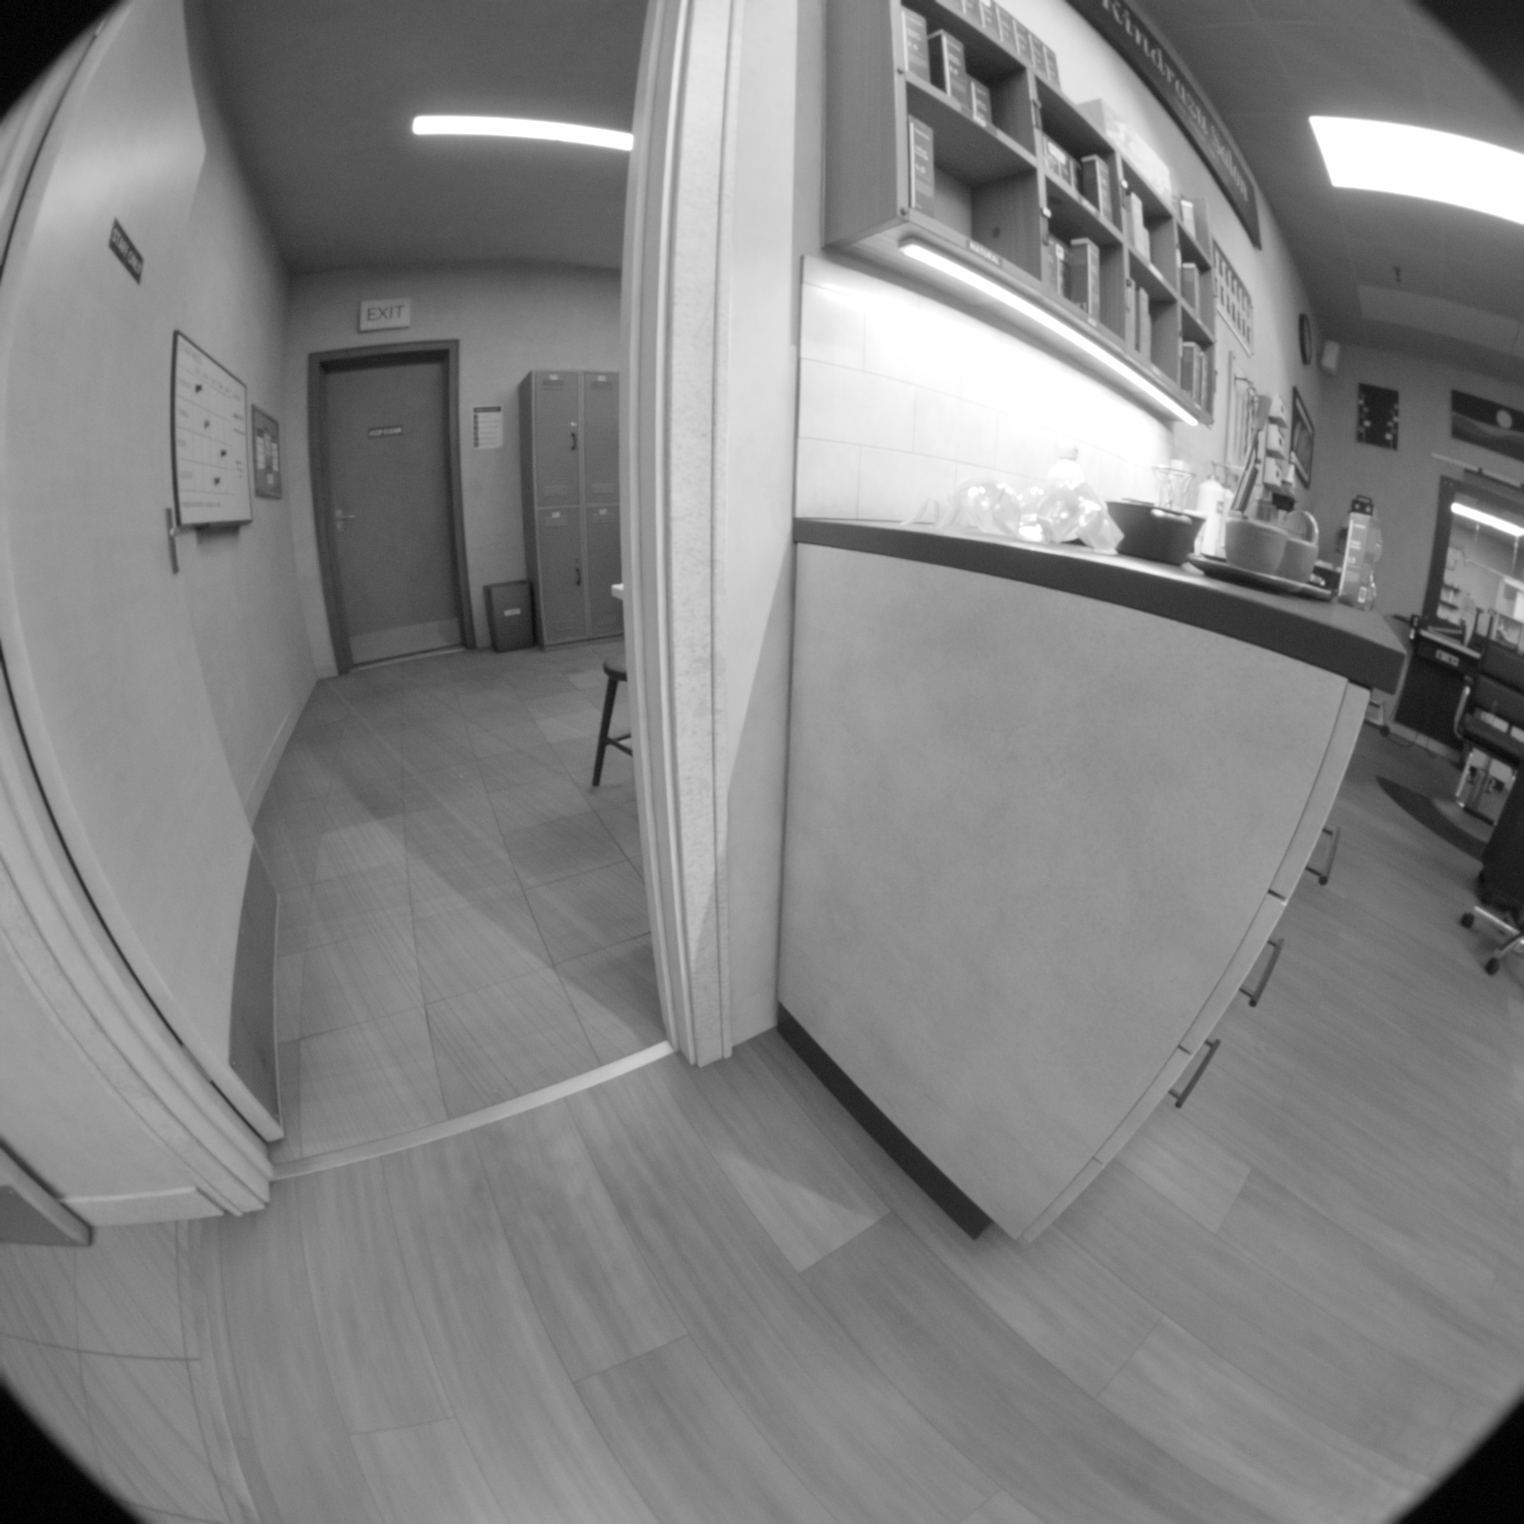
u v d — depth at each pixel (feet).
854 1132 2.793
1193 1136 2.443
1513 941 2.528
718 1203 2.389
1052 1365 1.450
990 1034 1.884
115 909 1.418
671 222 1.479
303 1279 1.492
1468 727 5.053
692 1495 1.002
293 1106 2.411
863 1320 1.808
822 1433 1.298
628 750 5.832
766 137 1.453
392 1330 1.438
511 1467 0.981
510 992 3.610
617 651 11.748
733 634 2.292
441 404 9.991
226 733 4.838
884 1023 2.440
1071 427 3.000
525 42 2.705
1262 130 2.770
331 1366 1.134
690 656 2.169
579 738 7.621
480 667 10.725
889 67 1.148
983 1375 1.478
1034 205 1.751
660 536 1.967
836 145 1.508
